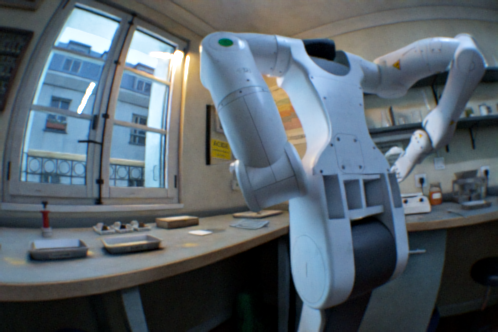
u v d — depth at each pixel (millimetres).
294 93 418
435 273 509
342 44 1378
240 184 277
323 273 266
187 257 451
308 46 405
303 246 336
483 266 436
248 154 278
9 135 439
